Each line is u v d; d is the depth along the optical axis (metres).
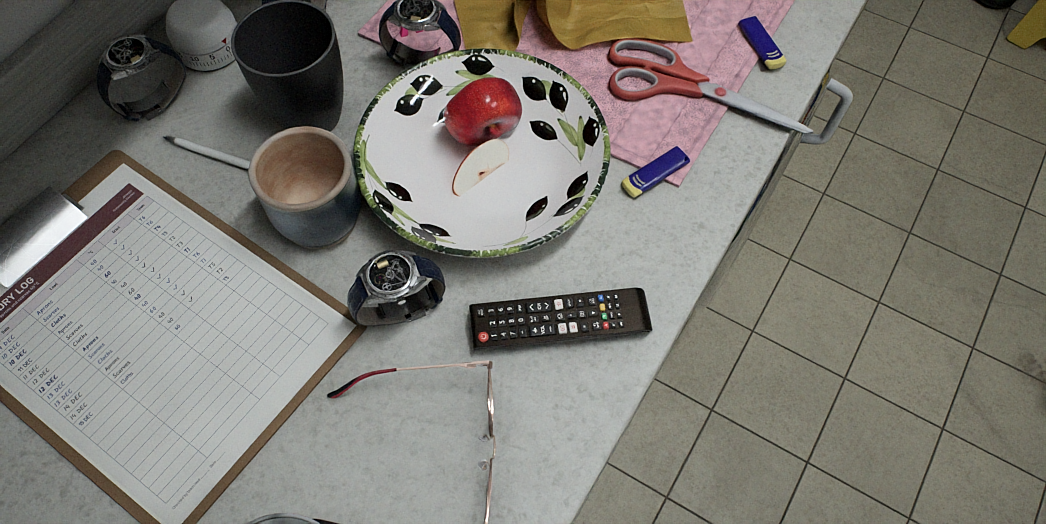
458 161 0.754
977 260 1.739
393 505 0.613
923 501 1.499
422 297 0.680
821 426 1.568
